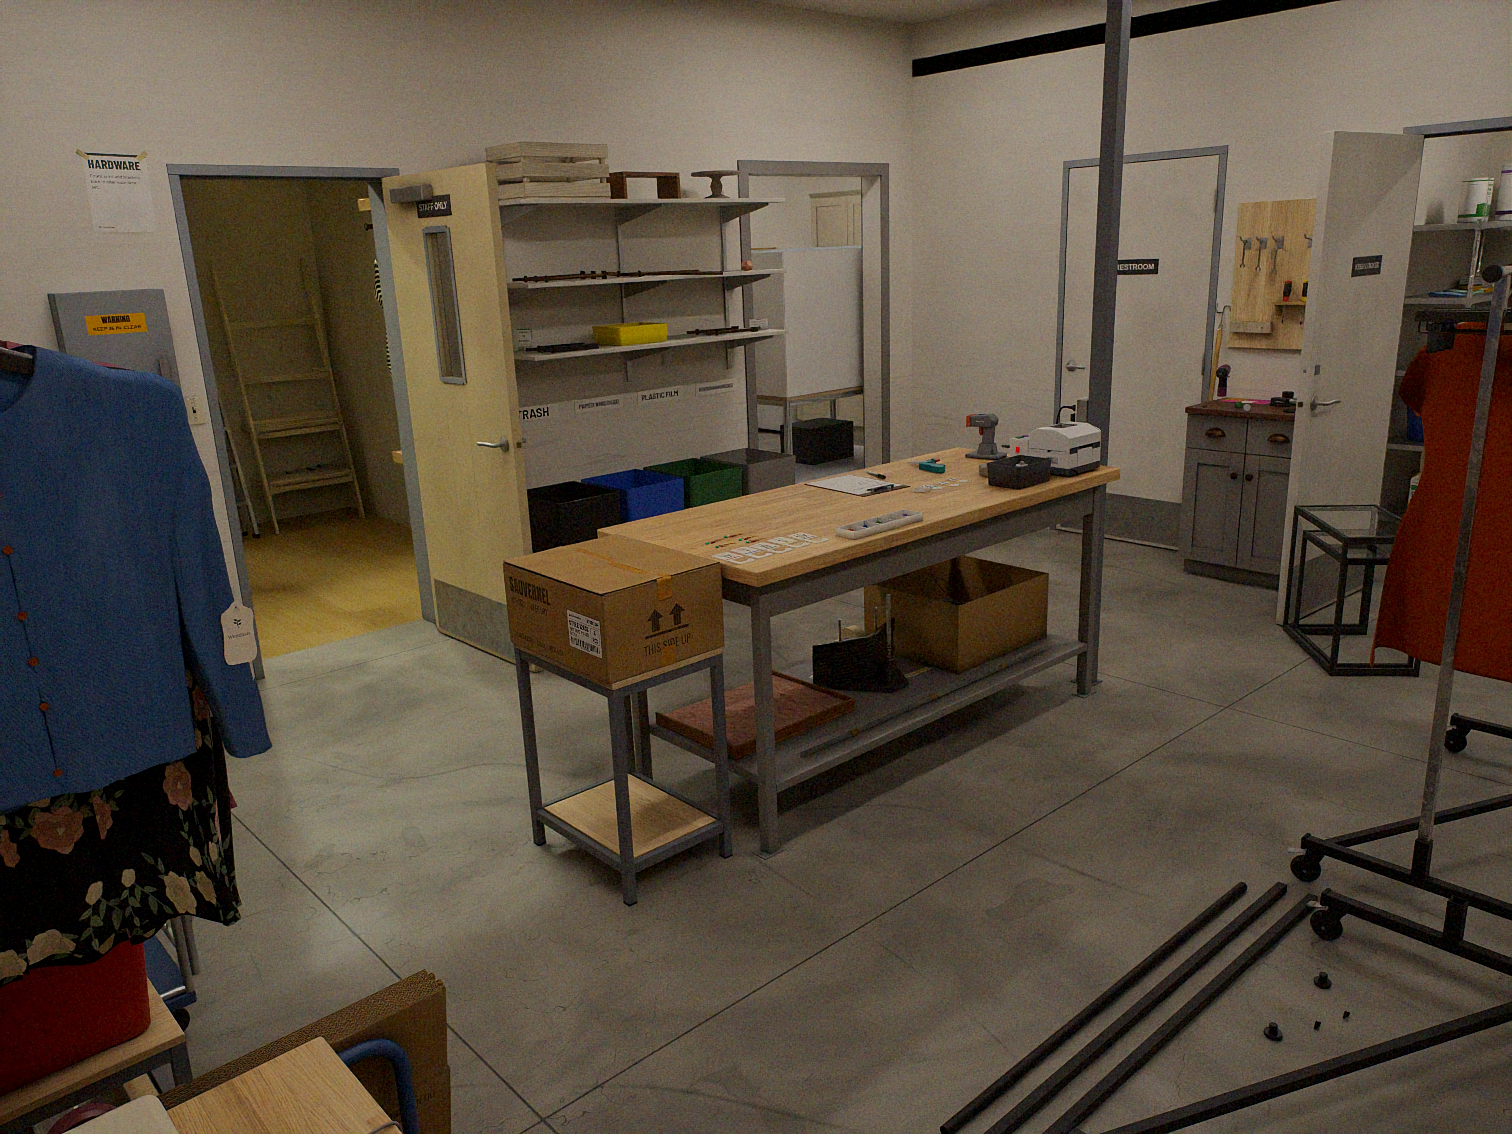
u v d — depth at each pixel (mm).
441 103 5075
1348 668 4539
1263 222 5637
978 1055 2524
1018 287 6779
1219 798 3613
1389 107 5152
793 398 7166
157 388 1445
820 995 2744
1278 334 5696
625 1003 2744
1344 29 5221
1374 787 3647
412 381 5144
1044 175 6497
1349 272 4860
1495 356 2544
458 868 3380
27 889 1552
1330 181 4600
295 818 3727
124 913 1648
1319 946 2860
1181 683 4535
